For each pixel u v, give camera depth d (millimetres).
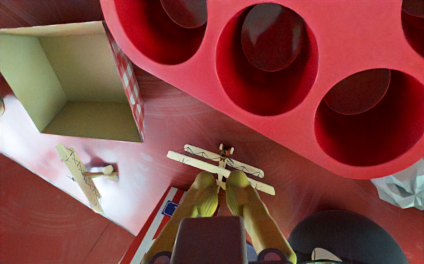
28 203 722
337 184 264
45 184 772
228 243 102
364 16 131
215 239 104
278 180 285
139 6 190
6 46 254
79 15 241
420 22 161
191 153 302
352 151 193
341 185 263
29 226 692
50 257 674
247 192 200
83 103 304
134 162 344
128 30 181
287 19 188
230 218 116
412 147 164
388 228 277
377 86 196
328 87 158
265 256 137
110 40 201
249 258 383
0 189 710
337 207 282
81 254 711
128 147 330
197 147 293
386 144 182
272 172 281
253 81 206
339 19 136
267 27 195
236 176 209
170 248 152
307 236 241
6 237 656
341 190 267
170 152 271
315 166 259
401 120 177
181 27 215
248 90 198
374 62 142
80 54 267
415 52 134
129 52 187
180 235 108
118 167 362
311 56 169
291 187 285
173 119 280
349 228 227
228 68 190
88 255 718
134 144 323
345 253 212
